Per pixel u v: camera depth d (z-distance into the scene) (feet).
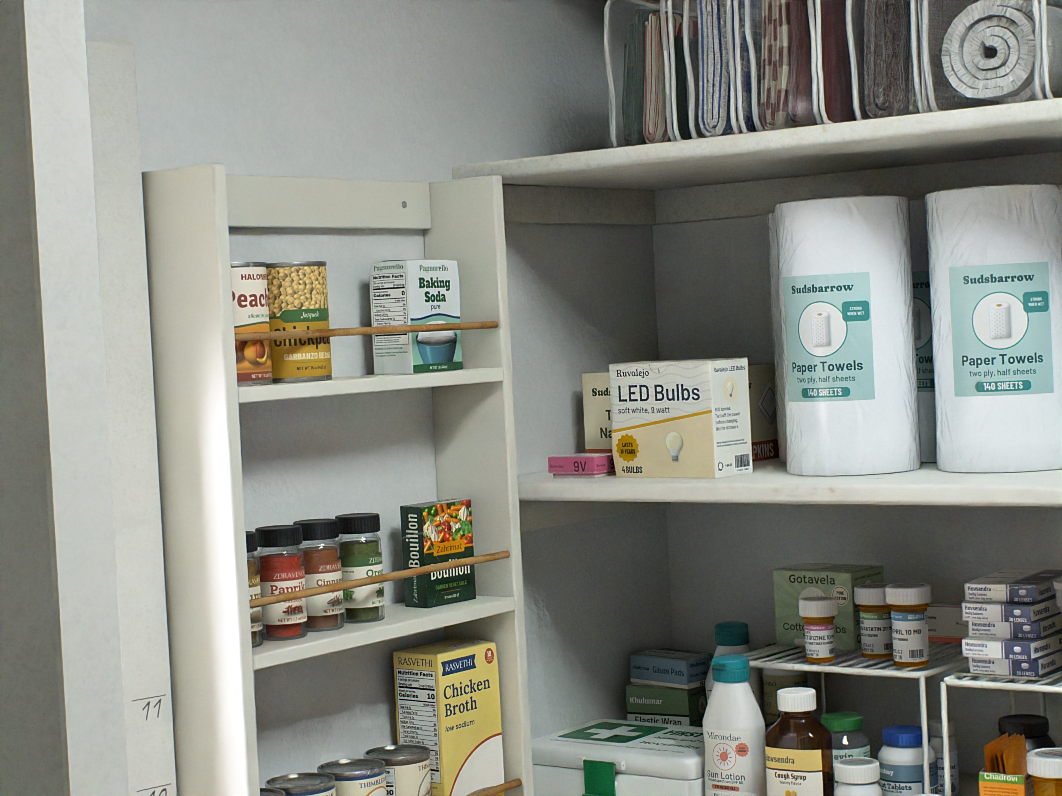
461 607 6.973
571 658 7.980
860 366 6.867
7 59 2.578
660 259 8.478
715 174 7.675
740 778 7.126
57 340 2.599
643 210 8.332
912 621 6.987
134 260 6.177
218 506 6.128
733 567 8.353
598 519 8.144
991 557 7.687
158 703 6.214
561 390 7.966
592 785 7.453
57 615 2.589
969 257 6.702
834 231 6.862
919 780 7.022
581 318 8.082
